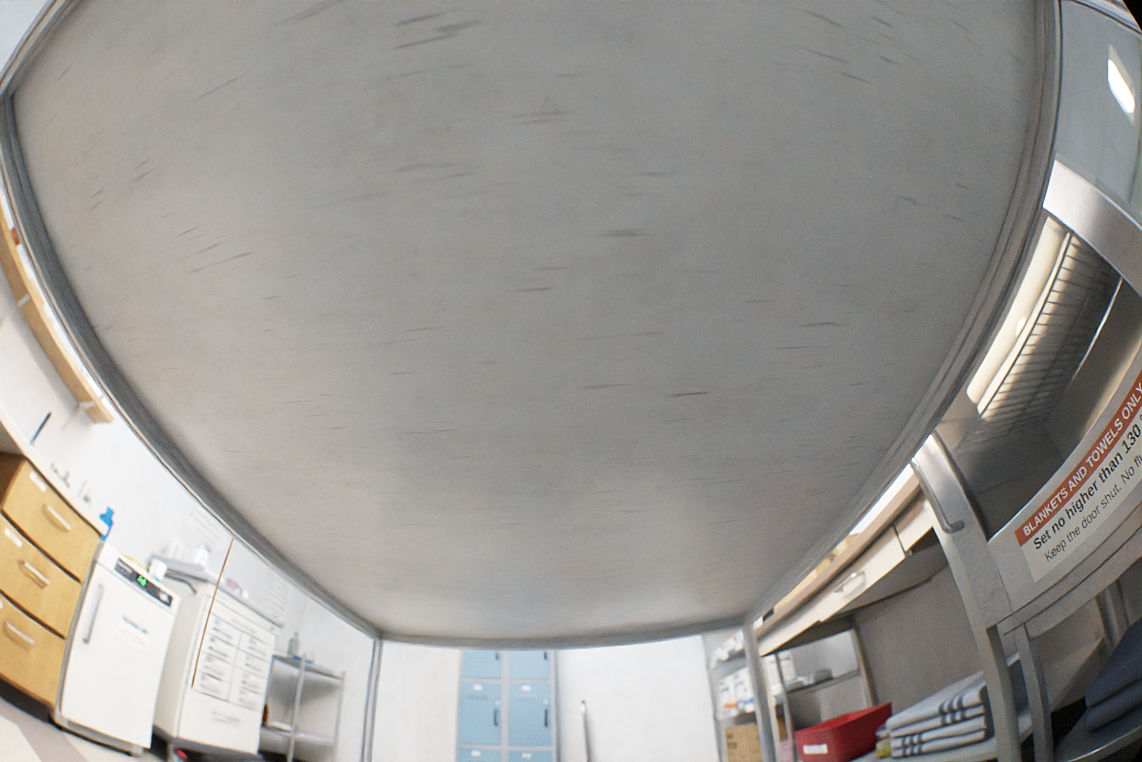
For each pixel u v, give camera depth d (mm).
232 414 467
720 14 202
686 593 938
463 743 1882
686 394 458
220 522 632
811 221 313
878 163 266
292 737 1652
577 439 506
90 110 167
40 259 230
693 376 440
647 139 275
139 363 396
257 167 264
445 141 272
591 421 485
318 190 288
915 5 152
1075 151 1074
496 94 250
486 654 2305
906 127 236
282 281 342
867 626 1381
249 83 213
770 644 1327
